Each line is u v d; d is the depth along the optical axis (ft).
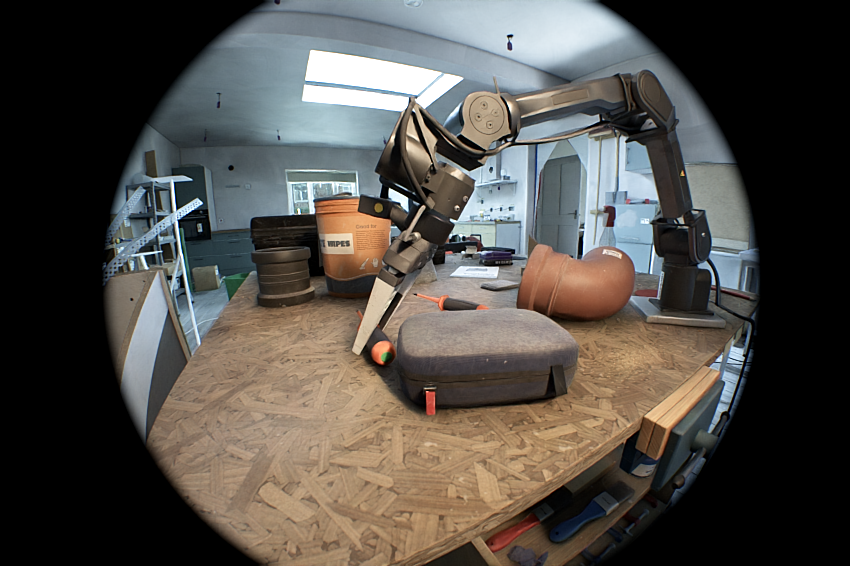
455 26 7.309
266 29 5.873
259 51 7.658
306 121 14.662
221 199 18.064
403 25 7.211
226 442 0.732
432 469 0.670
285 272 2.028
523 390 0.876
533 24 7.043
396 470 0.668
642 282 2.548
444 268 3.534
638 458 0.890
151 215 10.861
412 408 0.909
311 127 15.723
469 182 1.065
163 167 13.635
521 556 1.302
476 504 0.571
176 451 0.666
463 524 0.526
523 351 0.859
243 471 0.639
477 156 1.055
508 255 3.646
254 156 18.471
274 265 1.990
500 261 3.640
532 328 1.002
